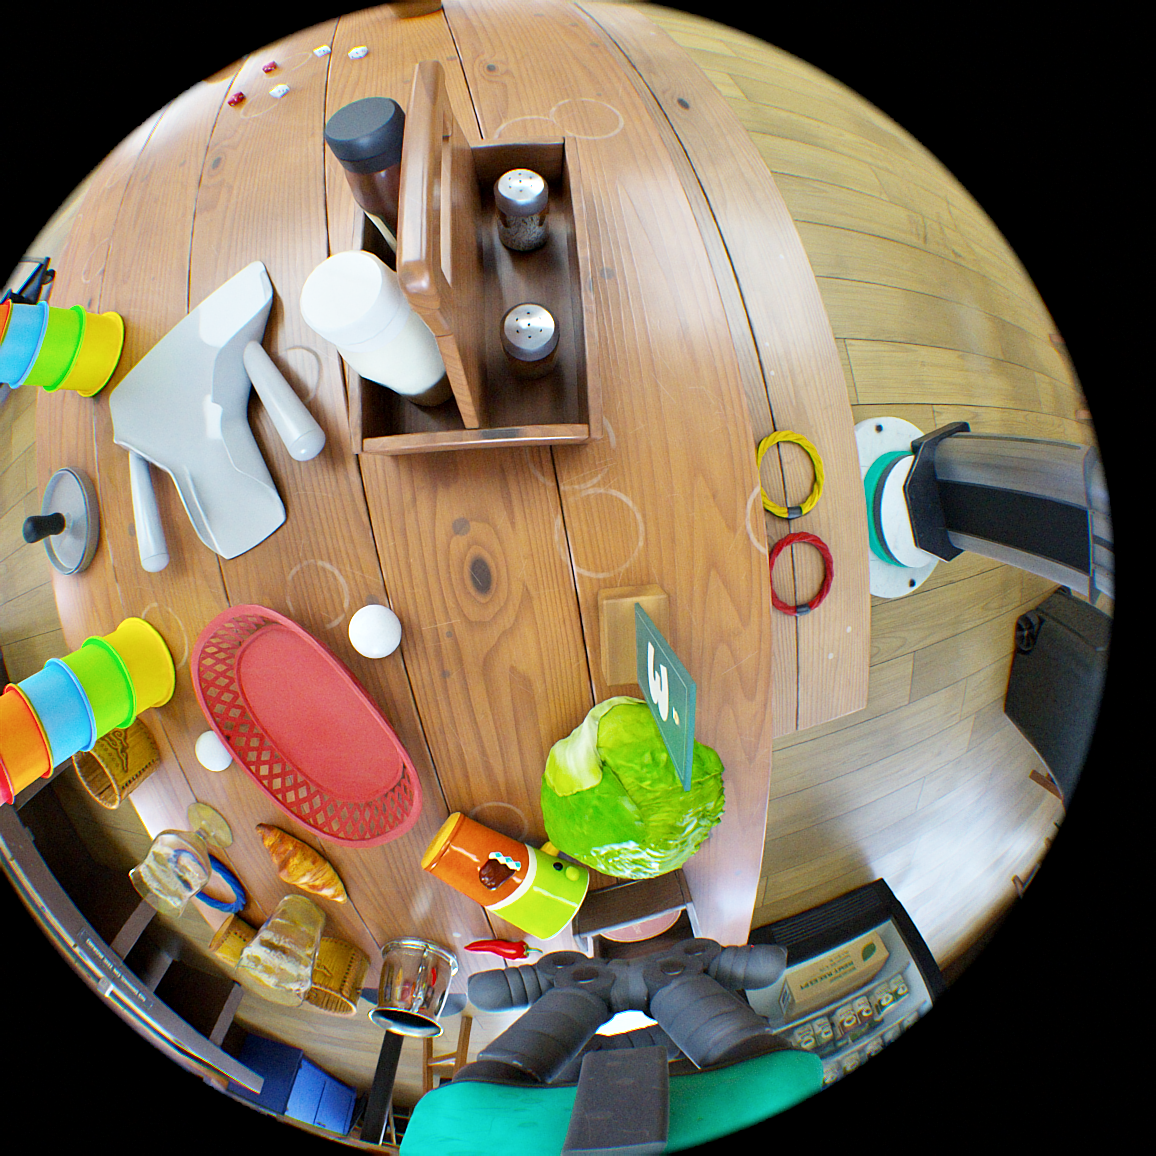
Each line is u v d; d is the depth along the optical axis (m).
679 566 0.410
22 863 0.683
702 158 0.567
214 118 0.301
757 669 0.427
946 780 1.295
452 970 0.511
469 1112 0.050
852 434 0.658
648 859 0.325
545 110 0.320
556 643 0.427
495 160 0.287
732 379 0.376
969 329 0.958
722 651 0.424
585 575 0.414
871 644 1.190
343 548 0.416
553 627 0.424
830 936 1.199
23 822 1.121
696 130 0.550
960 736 1.254
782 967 0.099
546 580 0.416
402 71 0.302
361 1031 1.714
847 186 0.893
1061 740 0.751
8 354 0.200
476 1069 0.070
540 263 0.353
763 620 0.417
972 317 0.944
